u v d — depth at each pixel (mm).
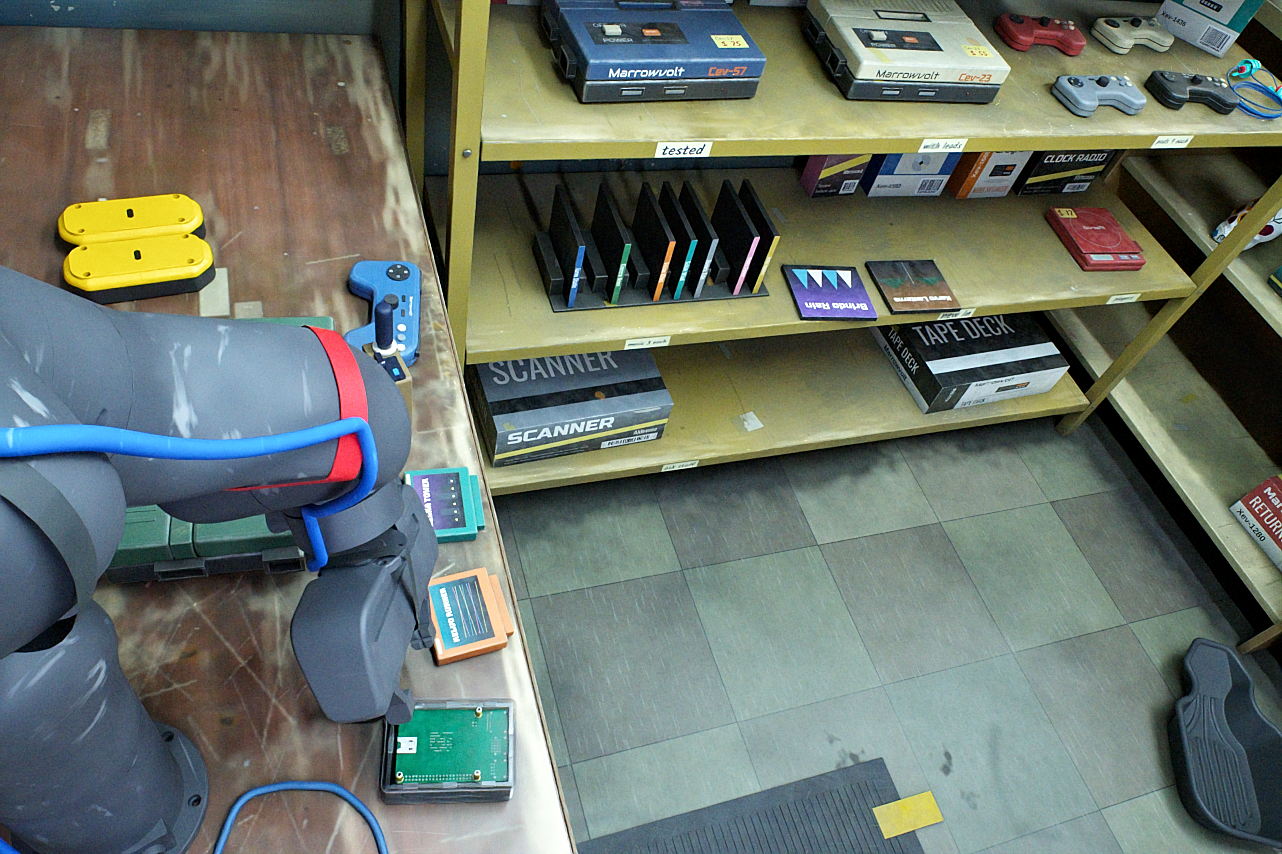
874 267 1623
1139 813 1638
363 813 686
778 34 1346
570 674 1581
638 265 1453
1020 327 2072
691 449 1775
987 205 1840
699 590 1736
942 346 1977
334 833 678
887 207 1763
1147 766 1700
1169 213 1953
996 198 1863
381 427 470
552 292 1416
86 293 914
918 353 1951
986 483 2057
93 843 571
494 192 1554
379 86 1254
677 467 1764
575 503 1800
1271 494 1900
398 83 1403
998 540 1962
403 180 1144
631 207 1604
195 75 1188
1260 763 1724
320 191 1101
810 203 1720
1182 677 1839
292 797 687
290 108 1186
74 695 441
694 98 1180
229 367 388
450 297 1224
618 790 1477
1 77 1110
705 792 1504
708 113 1177
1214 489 2020
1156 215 2261
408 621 639
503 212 1527
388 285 993
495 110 1087
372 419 458
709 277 1524
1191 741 1746
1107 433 2241
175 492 378
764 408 1881
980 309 1640
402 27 1335
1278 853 1645
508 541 1717
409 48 1326
